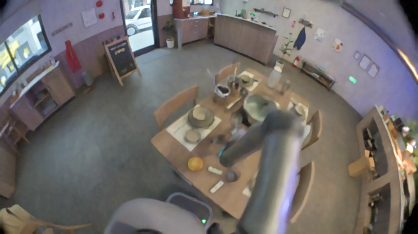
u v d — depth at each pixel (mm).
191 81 2332
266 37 2586
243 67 2881
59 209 686
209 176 609
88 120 1603
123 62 2004
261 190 175
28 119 990
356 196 900
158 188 1161
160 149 684
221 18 2990
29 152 940
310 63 2868
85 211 816
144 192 1113
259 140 271
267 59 2994
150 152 1410
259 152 708
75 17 1195
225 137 699
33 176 748
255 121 764
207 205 899
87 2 1183
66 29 1190
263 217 145
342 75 2419
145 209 157
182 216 173
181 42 3237
